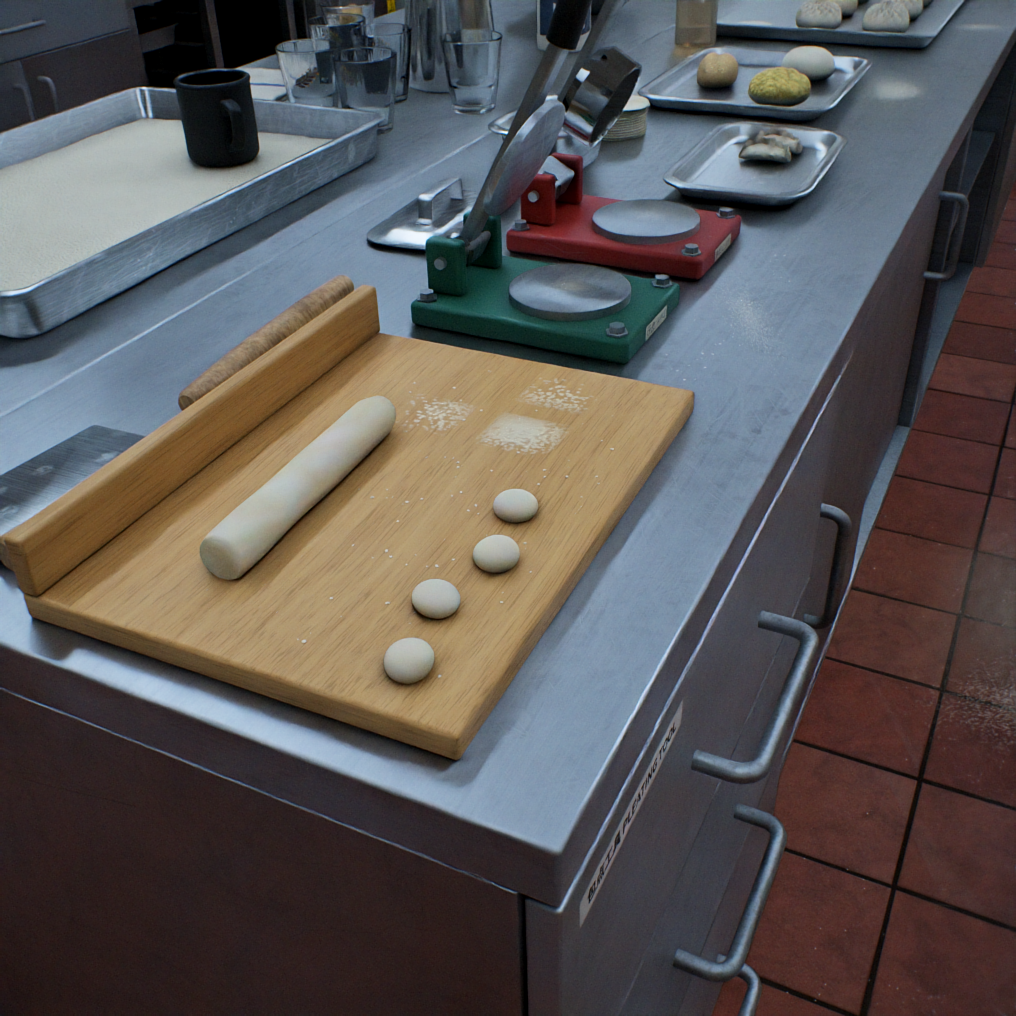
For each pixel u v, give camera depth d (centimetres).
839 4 195.4
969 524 215.8
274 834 60.1
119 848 69.5
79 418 84.3
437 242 93.8
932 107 149.0
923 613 194.4
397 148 140.3
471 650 58.5
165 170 131.0
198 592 63.3
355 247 112.3
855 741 169.7
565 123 103.4
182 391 82.7
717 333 93.5
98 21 330.2
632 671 59.5
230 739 57.1
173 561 65.8
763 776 73.1
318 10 420.9
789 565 93.9
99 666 61.0
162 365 91.3
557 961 54.6
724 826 94.3
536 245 108.2
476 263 101.2
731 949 86.6
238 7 434.1
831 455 120.5
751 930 87.9
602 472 72.6
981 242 277.6
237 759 57.8
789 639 105.0
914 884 148.4
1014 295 303.7
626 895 64.7
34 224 116.2
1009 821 156.6
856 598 198.3
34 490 74.9
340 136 127.5
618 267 105.6
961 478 229.2
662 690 61.0
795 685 79.1
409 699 55.6
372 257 109.9
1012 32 185.6
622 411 79.3
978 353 275.9
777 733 75.4
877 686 179.4
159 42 376.6
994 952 139.9
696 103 147.7
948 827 156.0
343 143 128.8
